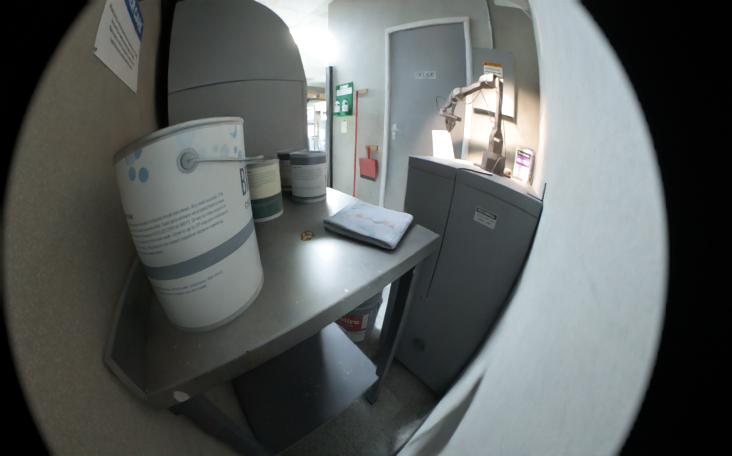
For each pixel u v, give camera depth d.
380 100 1.673
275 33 0.479
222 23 0.344
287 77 0.607
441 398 0.681
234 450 0.303
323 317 0.236
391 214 0.442
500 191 0.388
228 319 0.205
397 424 0.695
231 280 0.197
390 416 0.731
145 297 0.198
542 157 0.414
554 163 0.214
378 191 2.132
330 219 0.395
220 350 0.175
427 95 1.280
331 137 2.437
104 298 0.111
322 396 0.609
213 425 0.211
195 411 0.181
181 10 0.211
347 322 0.984
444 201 0.549
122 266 0.172
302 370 0.691
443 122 1.277
